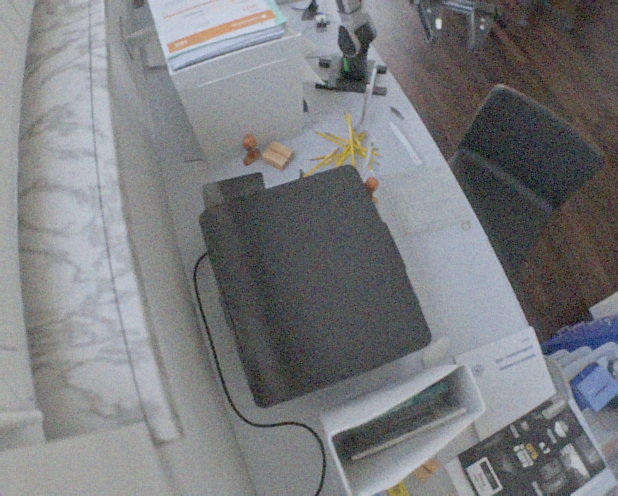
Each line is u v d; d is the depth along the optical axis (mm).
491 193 1247
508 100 1045
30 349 371
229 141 835
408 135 938
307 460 687
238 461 642
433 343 752
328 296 649
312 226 691
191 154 909
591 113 1970
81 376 365
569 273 1621
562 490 609
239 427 706
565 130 1002
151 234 632
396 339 626
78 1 578
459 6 510
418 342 625
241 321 632
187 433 457
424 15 502
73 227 422
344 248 678
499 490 630
